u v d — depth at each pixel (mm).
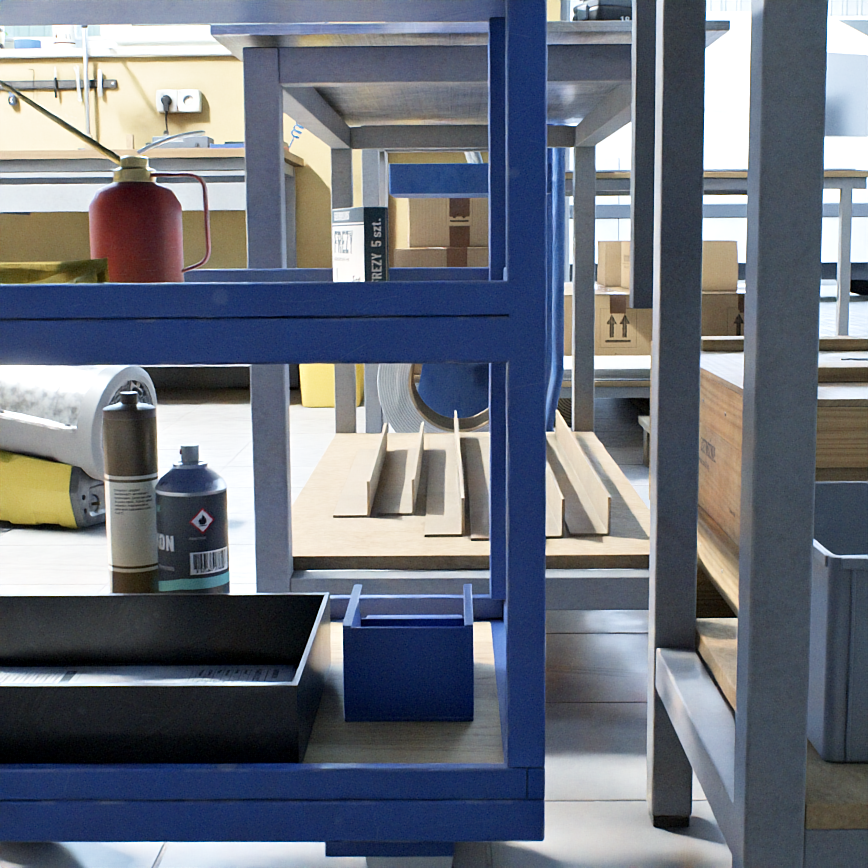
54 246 5413
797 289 867
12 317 885
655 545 1320
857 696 974
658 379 1297
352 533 1773
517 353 884
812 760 990
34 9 1214
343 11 1241
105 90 5331
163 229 1170
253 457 1595
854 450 1587
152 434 1289
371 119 2561
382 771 923
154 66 5317
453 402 3169
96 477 2772
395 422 2924
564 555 1647
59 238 5409
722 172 3598
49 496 2760
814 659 1007
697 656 1301
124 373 2757
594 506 1903
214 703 962
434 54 1534
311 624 1209
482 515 1862
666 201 1274
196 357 887
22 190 4742
